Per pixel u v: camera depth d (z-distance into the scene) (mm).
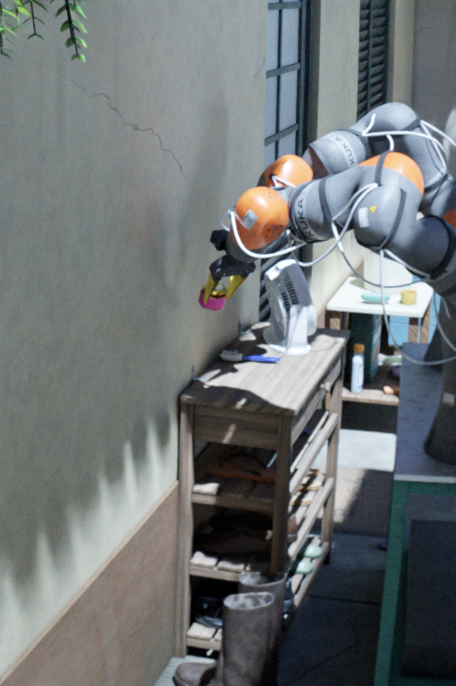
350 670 3359
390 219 2677
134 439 3050
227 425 3331
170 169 3202
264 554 3406
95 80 2681
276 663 3204
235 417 3321
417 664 3035
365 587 3880
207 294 3242
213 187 3587
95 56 2674
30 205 2397
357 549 4168
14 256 2340
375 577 3950
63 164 2540
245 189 3933
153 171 3076
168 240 3218
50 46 2447
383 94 6920
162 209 3158
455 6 7601
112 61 2771
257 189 3019
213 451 3712
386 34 6881
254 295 4125
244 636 3041
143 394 3096
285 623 3487
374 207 2685
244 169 3907
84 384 2711
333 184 2838
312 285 5050
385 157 2770
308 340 3880
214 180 3593
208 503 3372
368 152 3561
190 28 3300
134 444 3052
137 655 3134
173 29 3166
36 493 2488
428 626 3122
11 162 2307
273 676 3196
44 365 2498
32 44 2367
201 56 3407
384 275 5438
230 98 3708
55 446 2572
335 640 3538
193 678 3263
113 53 2775
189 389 3403
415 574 3435
